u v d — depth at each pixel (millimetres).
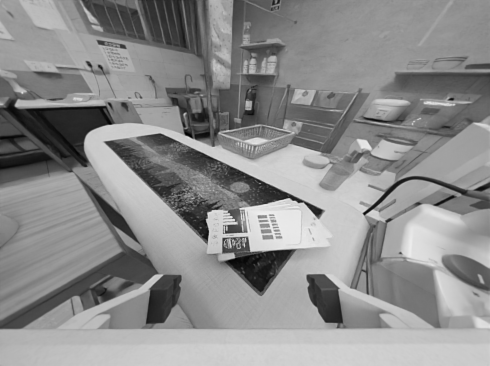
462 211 1180
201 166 428
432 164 345
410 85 1265
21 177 1413
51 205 281
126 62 1695
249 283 182
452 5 979
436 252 175
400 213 1274
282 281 186
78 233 235
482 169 249
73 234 233
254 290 176
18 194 301
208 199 309
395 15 1135
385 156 511
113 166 400
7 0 1097
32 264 194
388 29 1189
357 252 230
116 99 832
